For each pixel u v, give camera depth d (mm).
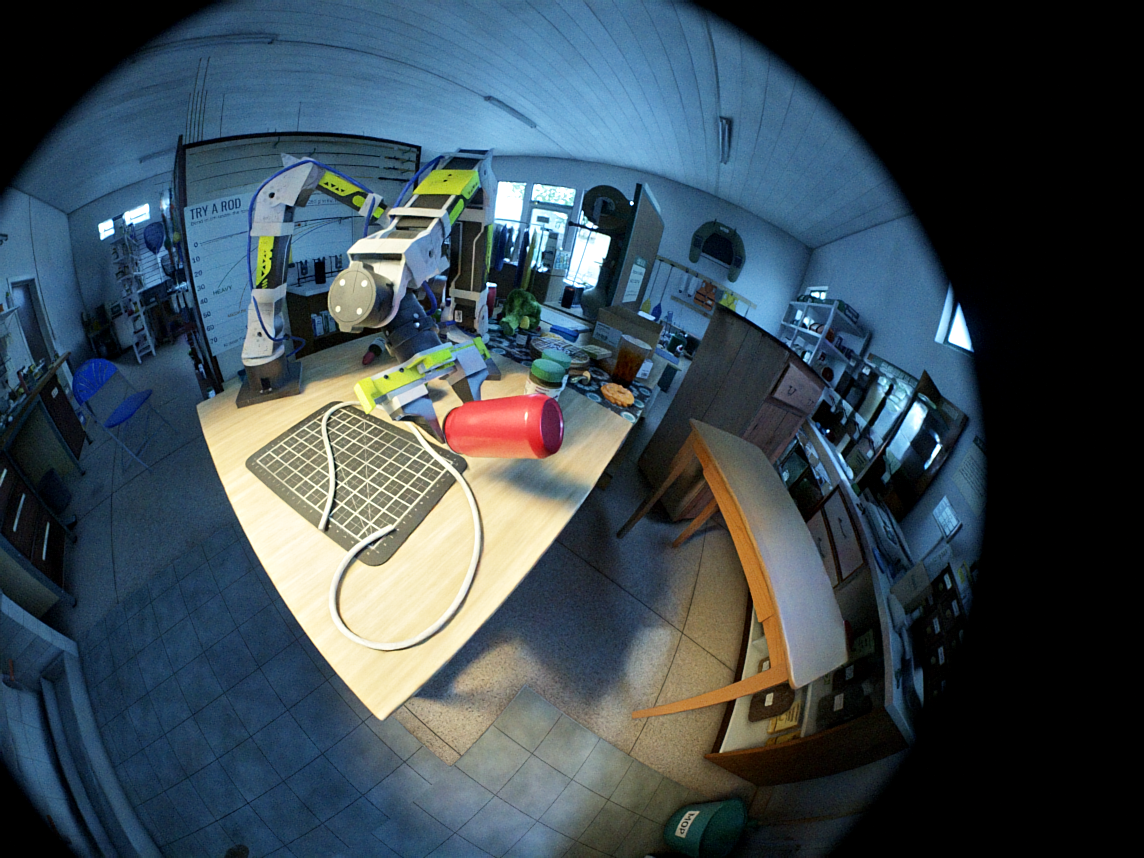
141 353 2576
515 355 763
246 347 462
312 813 496
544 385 539
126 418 1105
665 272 3903
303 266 1564
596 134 2117
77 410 1843
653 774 609
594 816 526
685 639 1025
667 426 1508
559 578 1251
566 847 444
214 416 484
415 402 312
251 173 936
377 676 239
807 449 1143
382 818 533
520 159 4103
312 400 535
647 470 1711
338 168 1301
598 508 1562
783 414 915
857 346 788
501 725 813
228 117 1120
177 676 697
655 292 4278
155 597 887
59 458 973
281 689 801
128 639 701
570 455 489
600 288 1265
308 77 908
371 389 294
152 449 1530
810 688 350
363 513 366
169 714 573
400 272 255
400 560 330
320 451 435
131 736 413
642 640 1040
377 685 233
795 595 399
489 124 2610
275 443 439
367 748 714
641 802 530
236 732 635
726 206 2241
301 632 970
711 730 686
